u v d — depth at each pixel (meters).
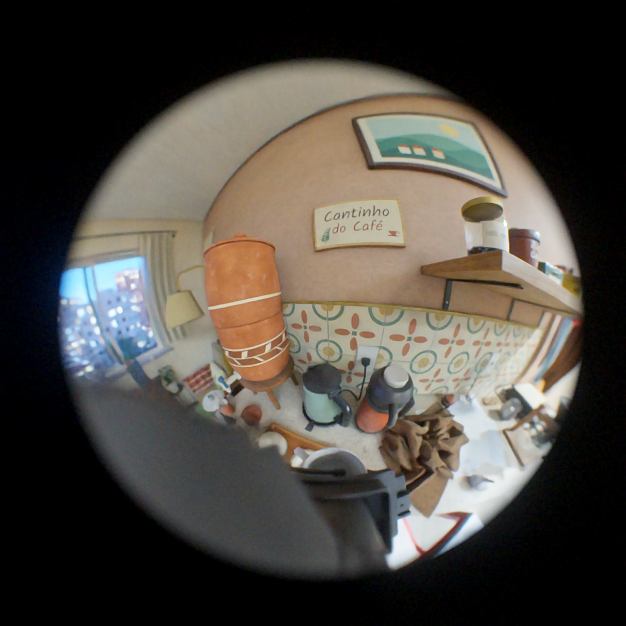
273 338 0.293
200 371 0.769
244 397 0.385
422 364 0.295
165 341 0.459
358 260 0.294
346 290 0.341
